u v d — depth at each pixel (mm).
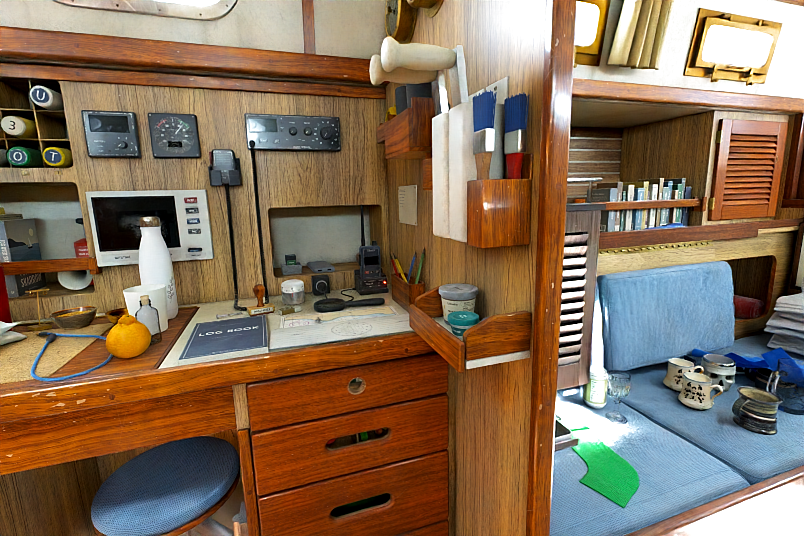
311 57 1035
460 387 820
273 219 1281
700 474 895
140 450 1064
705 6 1411
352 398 746
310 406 721
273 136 1060
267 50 1001
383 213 1219
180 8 926
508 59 571
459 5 697
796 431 1043
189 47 943
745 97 1587
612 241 1363
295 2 1001
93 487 1004
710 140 1632
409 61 541
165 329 862
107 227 965
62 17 869
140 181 996
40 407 571
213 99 1019
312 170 1129
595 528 762
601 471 906
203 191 1023
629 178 2015
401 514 827
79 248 1087
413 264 1017
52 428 607
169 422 661
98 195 950
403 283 968
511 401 636
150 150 992
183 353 693
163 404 654
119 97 954
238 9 967
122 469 883
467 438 807
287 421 712
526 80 536
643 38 1245
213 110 1023
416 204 981
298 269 1199
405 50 533
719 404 1183
